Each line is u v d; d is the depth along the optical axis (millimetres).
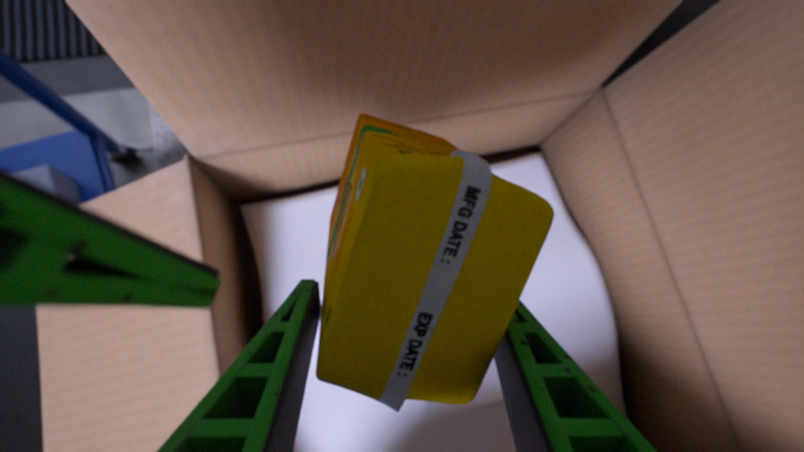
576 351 337
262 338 96
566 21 229
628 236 321
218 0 163
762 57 222
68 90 1319
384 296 91
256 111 238
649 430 345
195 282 52
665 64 270
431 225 86
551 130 387
